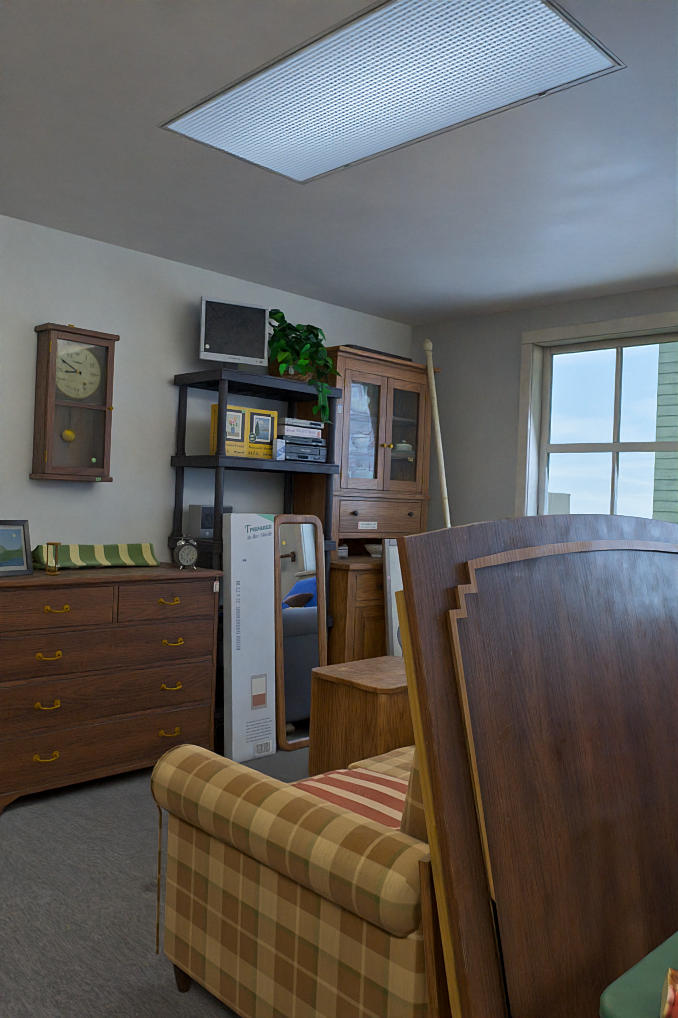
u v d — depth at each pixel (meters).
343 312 4.661
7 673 2.852
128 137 2.501
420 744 1.316
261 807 1.636
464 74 2.053
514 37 1.875
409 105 2.231
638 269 3.670
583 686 1.648
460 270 3.819
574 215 3.026
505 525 1.567
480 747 1.372
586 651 1.685
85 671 3.077
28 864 2.496
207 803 1.732
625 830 1.649
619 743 1.703
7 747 2.859
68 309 3.478
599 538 1.828
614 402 4.213
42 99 2.265
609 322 4.119
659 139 2.362
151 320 3.771
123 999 1.844
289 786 1.704
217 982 1.743
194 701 3.432
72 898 2.300
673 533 2.126
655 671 1.889
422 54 1.967
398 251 3.566
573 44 1.891
